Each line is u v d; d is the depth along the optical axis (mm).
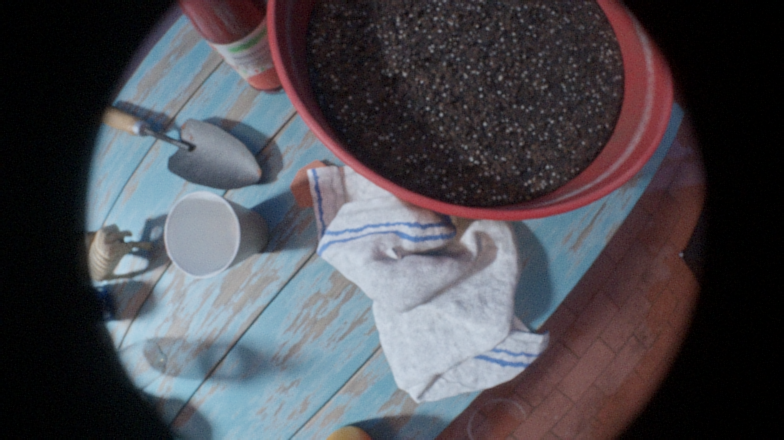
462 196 244
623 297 1080
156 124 339
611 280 1082
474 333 285
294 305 332
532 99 250
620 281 1082
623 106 246
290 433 327
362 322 331
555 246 334
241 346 331
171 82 341
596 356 1073
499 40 245
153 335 331
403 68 248
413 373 287
